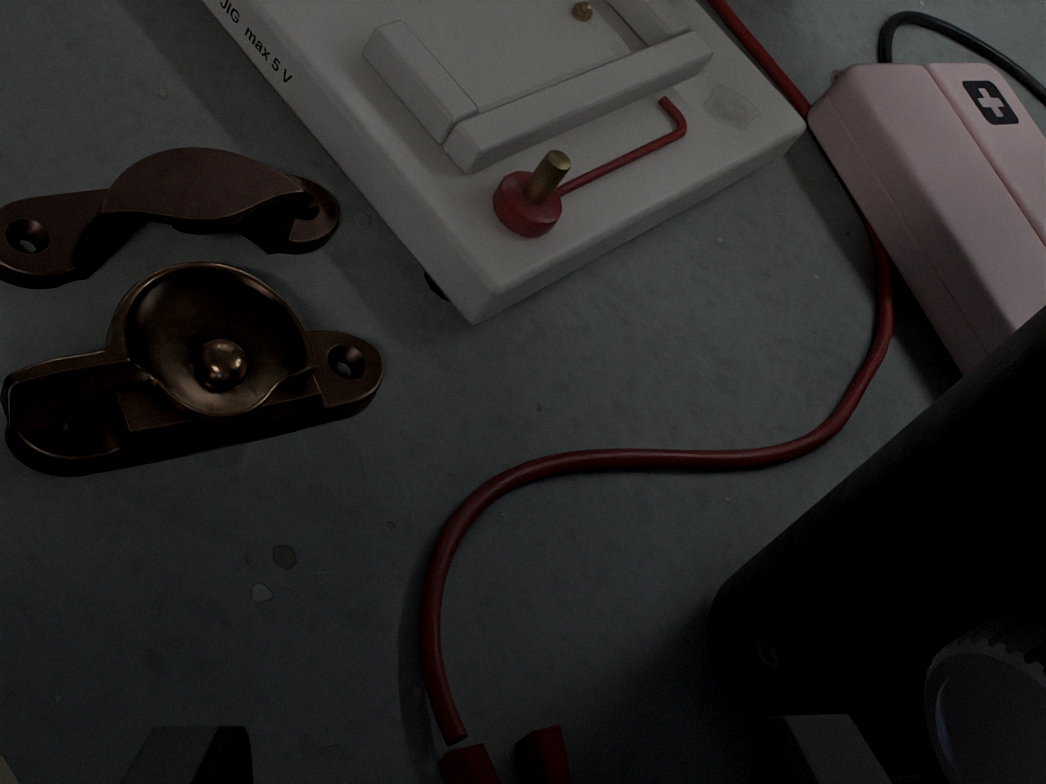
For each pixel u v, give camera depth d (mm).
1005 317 304
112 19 258
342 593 217
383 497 230
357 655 212
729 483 268
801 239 320
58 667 190
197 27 267
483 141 251
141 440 206
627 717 229
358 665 211
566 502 247
